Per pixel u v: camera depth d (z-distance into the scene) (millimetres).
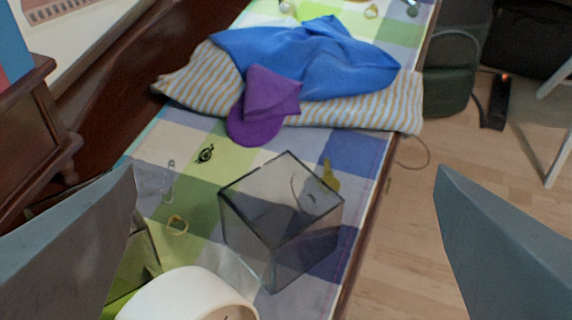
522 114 1778
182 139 561
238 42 651
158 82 598
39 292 86
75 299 98
